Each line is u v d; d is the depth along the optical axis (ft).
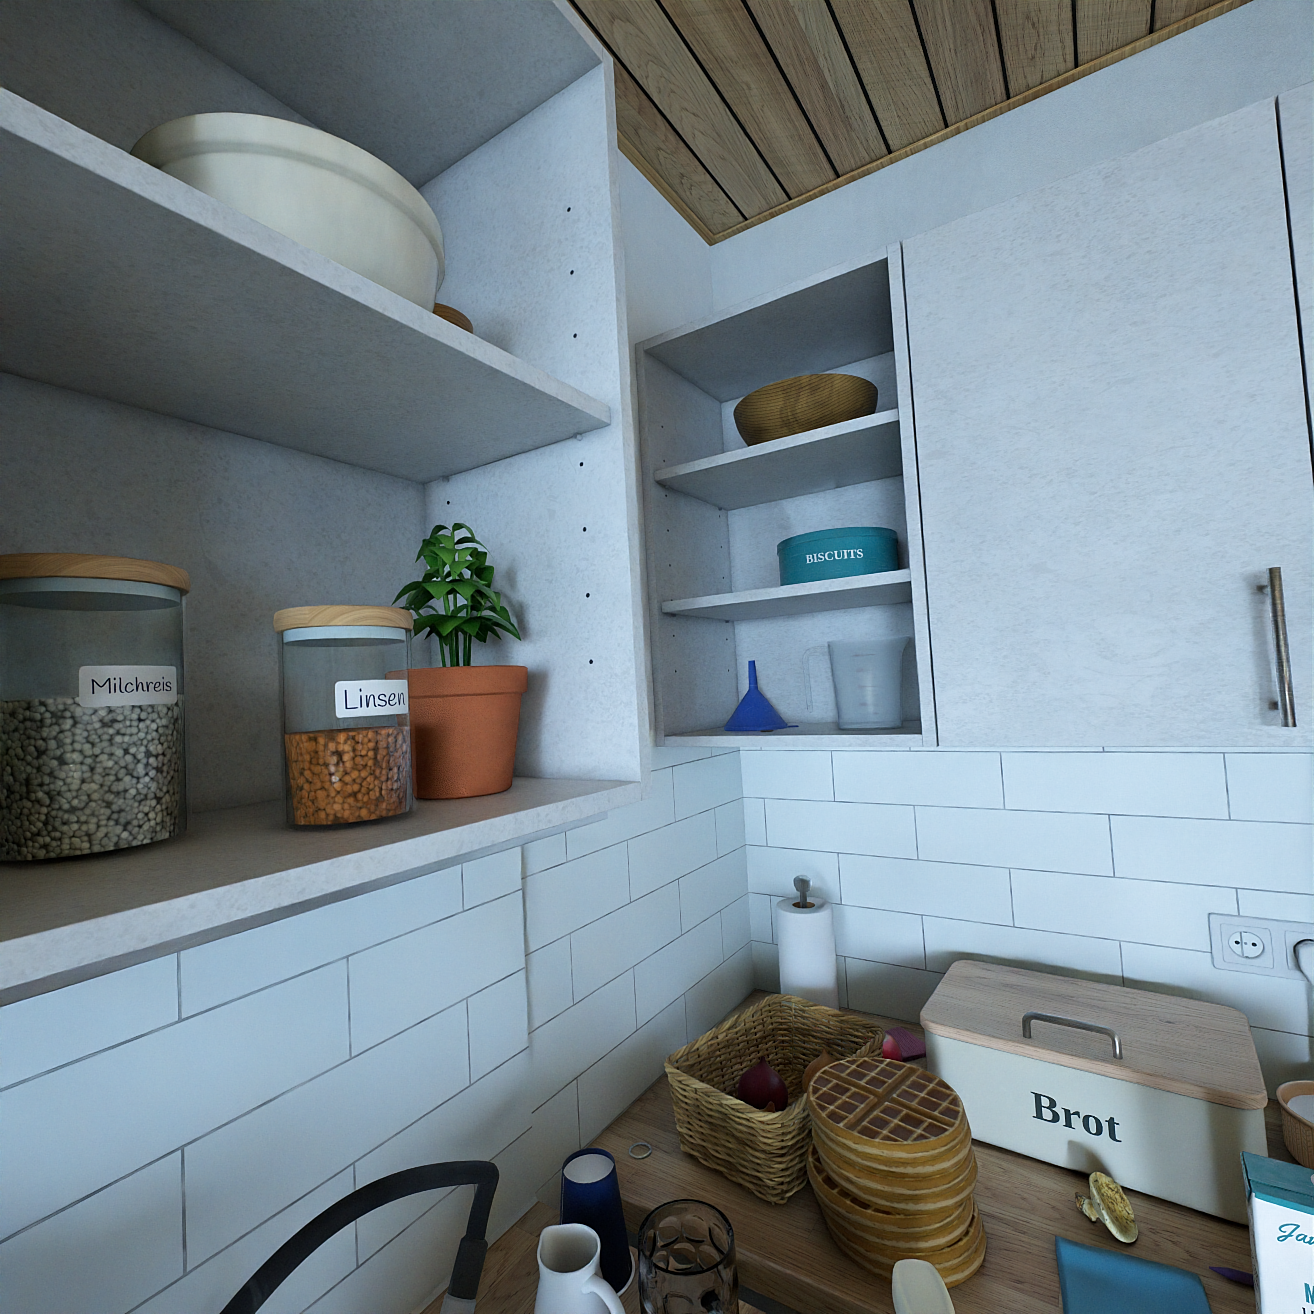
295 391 1.784
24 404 1.638
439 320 1.575
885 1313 2.273
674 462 4.211
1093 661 2.766
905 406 3.182
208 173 1.441
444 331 1.585
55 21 1.744
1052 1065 2.888
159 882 1.120
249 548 2.051
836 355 4.194
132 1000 1.761
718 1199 2.815
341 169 1.508
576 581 2.192
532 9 1.979
